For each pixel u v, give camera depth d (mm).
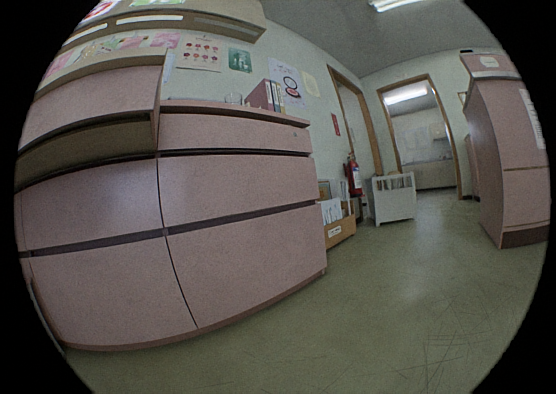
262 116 586
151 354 242
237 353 328
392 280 556
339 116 1658
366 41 1436
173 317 338
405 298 416
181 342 340
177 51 620
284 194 626
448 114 1400
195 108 424
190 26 602
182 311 360
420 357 166
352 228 1287
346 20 1100
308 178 715
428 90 2337
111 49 99
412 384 104
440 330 205
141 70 158
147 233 365
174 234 383
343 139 1646
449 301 282
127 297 264
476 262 349
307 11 1017
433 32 696
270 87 755
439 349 150
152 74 174
